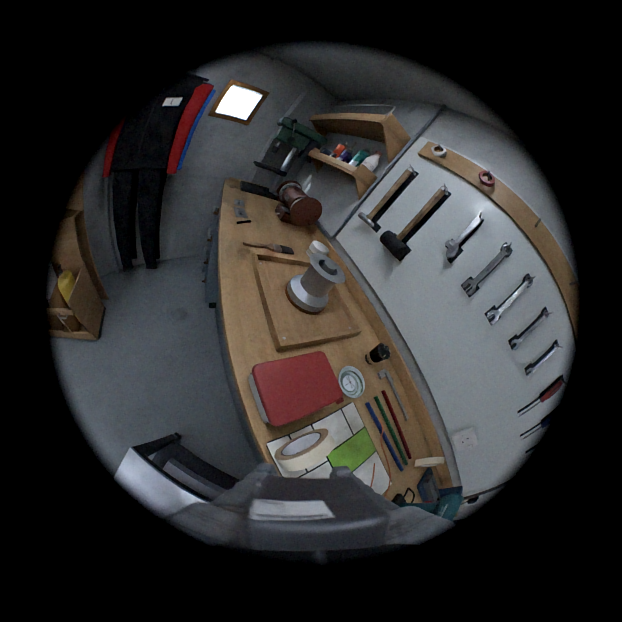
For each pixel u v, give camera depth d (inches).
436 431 15.82
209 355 40.67
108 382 16.00
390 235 20.83
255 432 9.63
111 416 11.52
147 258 30.84
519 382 7.25
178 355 35.00
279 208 34.04
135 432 14.53
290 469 6.60
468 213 13.16
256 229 26.77
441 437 14.80
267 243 25.72
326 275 17.43
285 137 27.61
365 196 25.94
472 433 10.07
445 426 14.46
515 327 9.18
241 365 12.64
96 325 17.92
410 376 20.57
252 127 28.18
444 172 14.11
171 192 30.75
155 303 37.89
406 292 21.69
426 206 16.43
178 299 43.97
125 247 23.55
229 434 30.00
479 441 9.10
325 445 7.74
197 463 16.42
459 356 15.20
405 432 15.84
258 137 32.54
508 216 8.39
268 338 15.71
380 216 24.17
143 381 24.35
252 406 10.92
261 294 17.91
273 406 9.16
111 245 23.26
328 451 7.49
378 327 25.35
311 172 39.71
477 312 13.68
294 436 10.67
